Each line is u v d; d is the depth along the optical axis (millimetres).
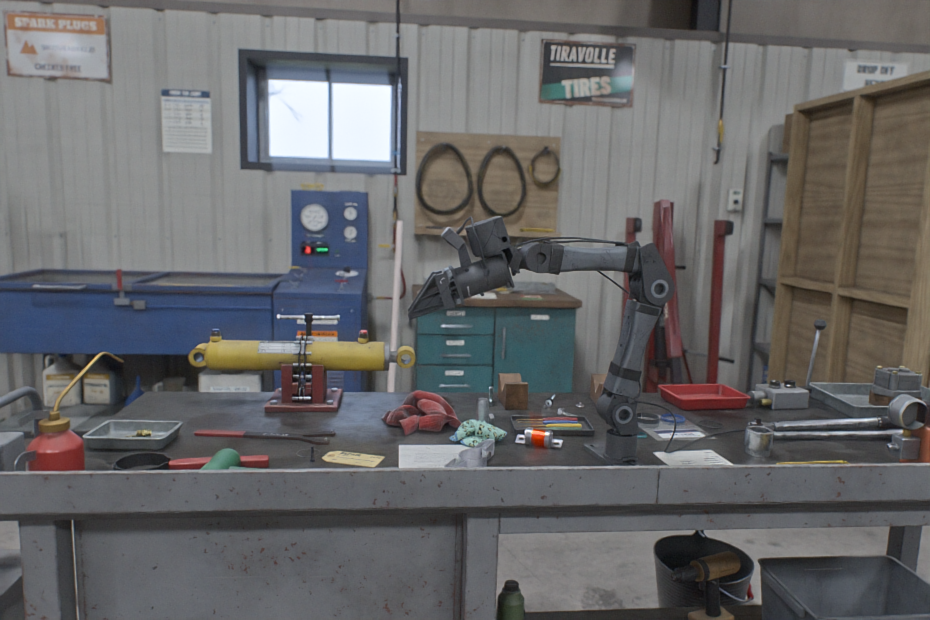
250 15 3987
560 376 3829
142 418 1634
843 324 3557
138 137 4025
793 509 1312
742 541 2941
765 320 4600
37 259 4070
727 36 4242
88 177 4031
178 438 1504
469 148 4209
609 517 1275
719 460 1467
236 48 4007
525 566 2680
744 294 4559
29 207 4022
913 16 4713
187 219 4124
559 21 4482
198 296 3447
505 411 1780
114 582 1259
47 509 1127
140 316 3433
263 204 4157
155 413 1675
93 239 4089
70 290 3369
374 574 1309
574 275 4416
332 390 1854
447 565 1321
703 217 4465
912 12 4707
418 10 4385
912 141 3144
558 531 1269
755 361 4633
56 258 4088
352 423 1644
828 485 1267
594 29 4198
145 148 4039
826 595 2007
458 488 1194
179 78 4002
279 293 3486
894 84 3140
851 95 3439
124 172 4047
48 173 4005
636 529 1284
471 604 1273
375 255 4276
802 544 2930
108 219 4086
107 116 4011
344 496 1175
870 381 3400
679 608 2070
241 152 4094
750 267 4529
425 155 4143
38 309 3379
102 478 1129
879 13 4684
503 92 4202
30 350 3404
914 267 3002
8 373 4153
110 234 4104
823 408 1900
